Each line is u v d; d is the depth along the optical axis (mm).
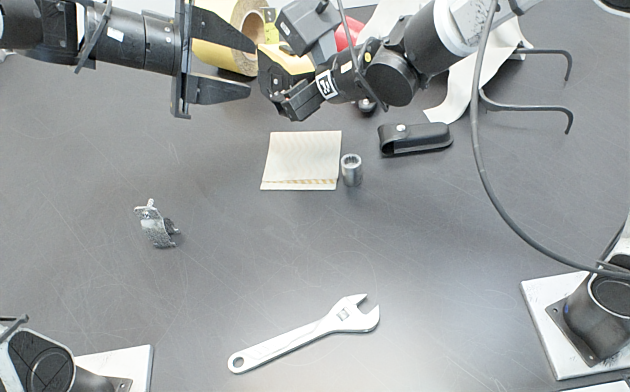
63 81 858
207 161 724
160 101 812
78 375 452
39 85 855
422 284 585
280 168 702
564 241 610
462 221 636
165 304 587
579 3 918
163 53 481
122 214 672
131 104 811
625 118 732
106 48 452
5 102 831
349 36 437
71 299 597
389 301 574
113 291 601
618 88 772
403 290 581
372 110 772
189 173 712
